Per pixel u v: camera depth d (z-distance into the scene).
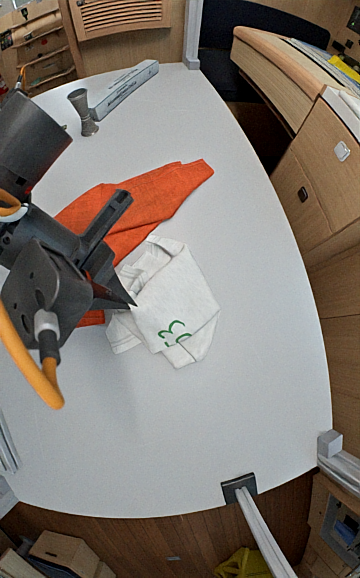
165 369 0.292
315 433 0.266
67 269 0.105
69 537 0.565
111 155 0.376
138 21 0.451
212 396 0.284
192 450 0.262
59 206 0.347
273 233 0.347
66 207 0.327
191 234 0.340
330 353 0.772
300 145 0.391
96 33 0.461
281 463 0.253
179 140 0.389
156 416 0.275
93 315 0.299
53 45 0.982
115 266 0.318
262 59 0.360
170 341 0.273
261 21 0.476
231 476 0.249
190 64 0.455
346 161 0.280
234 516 0.727
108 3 0.321
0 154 0.084
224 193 0.361
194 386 0.288
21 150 0.091
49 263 0.087
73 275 0.104
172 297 0.269
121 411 0.274
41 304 0.085
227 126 0.407
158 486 0.242
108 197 0.347
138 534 0.666
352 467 0.171
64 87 0.456
